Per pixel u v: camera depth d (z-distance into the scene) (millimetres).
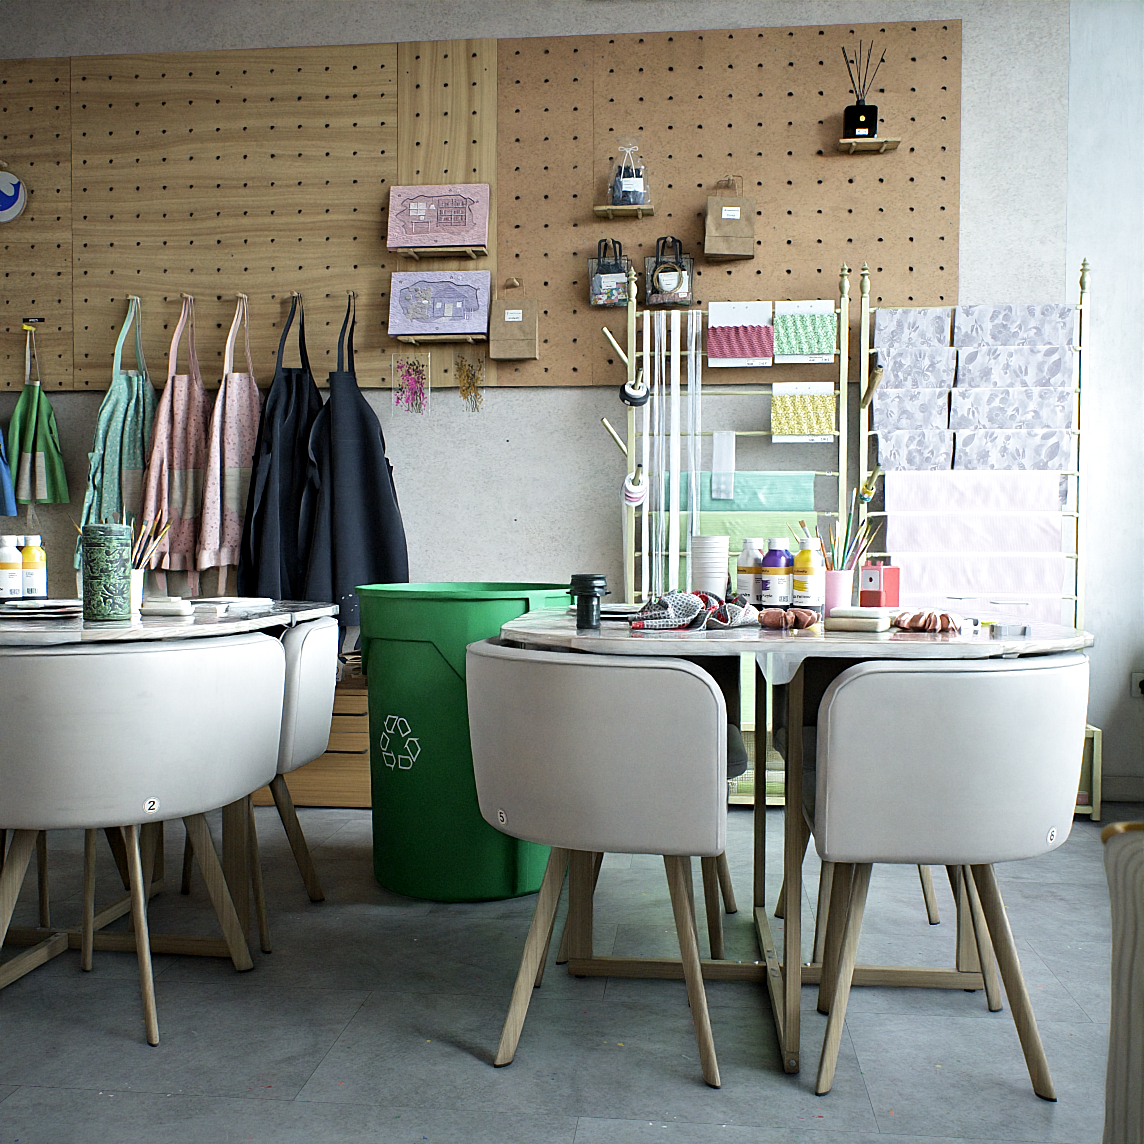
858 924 1967
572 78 4183
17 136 4409
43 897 2696
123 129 4364
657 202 4165
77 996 2320
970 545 4004
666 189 4161
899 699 1806
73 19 4411
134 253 4375
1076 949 2606
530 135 4205
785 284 4127
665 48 4145
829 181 4100
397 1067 2013
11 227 4423
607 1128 1807
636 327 4187
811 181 4107
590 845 1910
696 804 1866
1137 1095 526
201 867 2398
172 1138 1772
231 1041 2115
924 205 4069
